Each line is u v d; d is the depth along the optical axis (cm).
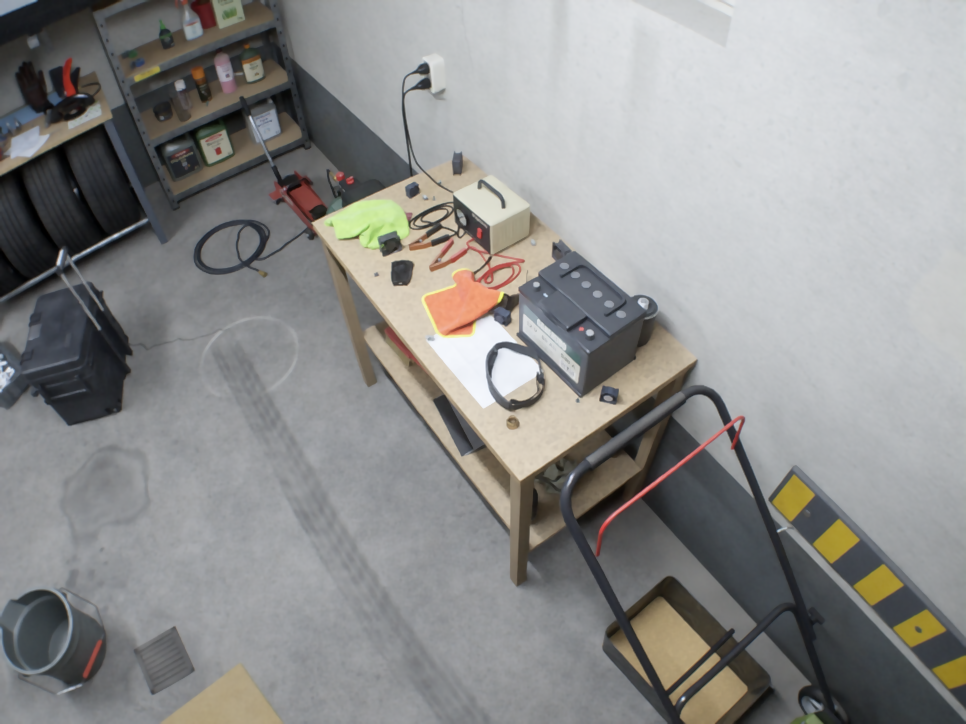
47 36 245.5
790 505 149.5
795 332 124.9
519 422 146.8
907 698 141.6
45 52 252.2
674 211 138.6
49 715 171.7
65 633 189.1
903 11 73.3
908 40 75.2
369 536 216.8
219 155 331.0
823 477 137.3
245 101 301.4
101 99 254.7
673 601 195.3
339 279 205.5
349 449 237.5
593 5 125.0
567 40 137.8
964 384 94.3
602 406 149.2
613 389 147.3
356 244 182.9
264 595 203.1
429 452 236.8
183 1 264.8
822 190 102.6
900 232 93.0
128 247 308.2
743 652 173.8
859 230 100.0
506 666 190.3
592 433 145.8
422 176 201.6
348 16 229.6
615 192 152.9
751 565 182.1
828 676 171.6
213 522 218.7
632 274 164.1
